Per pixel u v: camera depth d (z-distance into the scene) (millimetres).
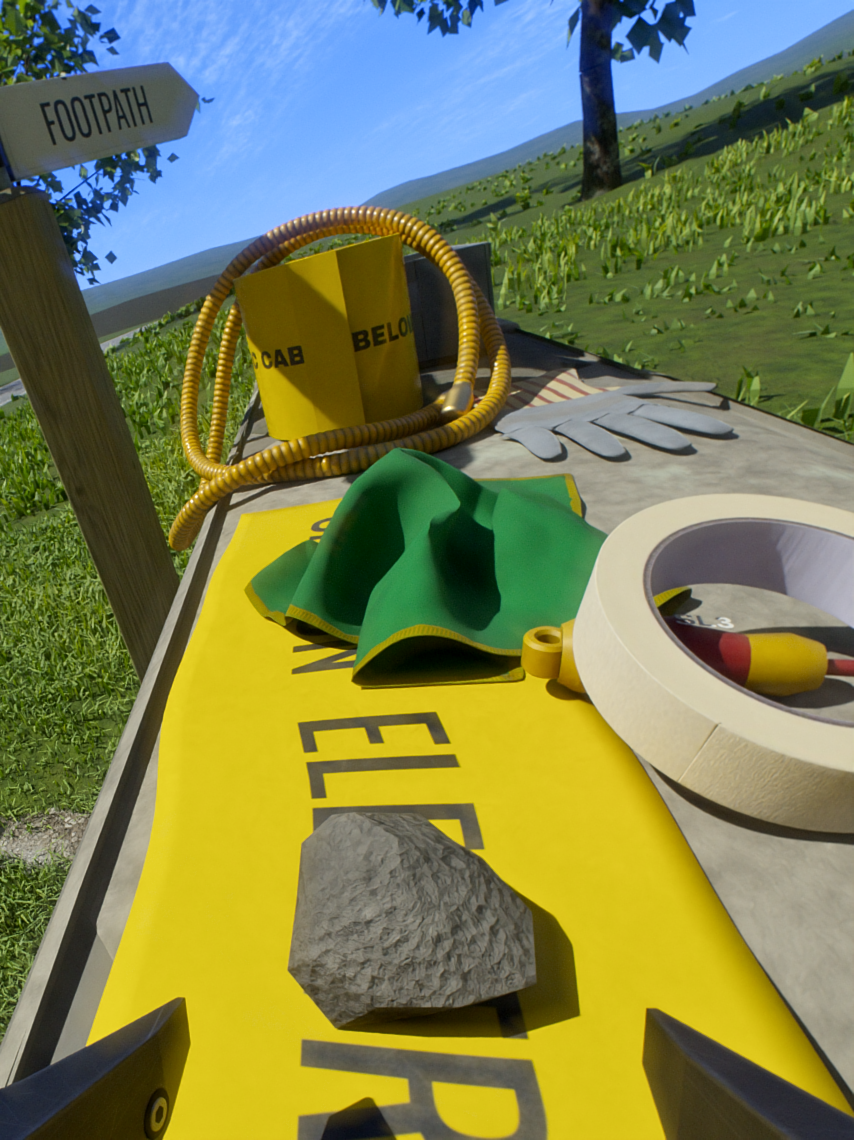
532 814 175
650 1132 106
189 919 186
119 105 805
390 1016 138
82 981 197
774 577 178
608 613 162
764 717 133
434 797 193
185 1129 136
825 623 196
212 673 294
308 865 157
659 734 151
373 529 303
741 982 120
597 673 169
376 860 142
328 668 269
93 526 954
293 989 157
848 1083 106
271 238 566
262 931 175
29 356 811
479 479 386
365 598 301
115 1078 94
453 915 131
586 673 175
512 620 251
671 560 181
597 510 314
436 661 247
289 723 247
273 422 612
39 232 714
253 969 166
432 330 710
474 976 127
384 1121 124
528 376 604
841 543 160
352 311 512
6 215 705
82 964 203
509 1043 128
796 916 127
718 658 175
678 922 135
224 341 667
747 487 288
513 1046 127
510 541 270
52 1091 88
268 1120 133
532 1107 117
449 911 132
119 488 908
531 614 252
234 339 664
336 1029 145
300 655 284
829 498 257
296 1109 133
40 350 804
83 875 224
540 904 152
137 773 276
